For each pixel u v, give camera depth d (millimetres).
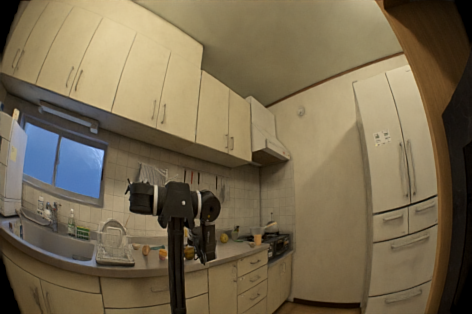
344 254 1500
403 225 649
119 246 668
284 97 2502
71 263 358
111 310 464
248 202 2321
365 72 1568
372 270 763
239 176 2255
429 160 524
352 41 1339
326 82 2009
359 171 1553
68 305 262
